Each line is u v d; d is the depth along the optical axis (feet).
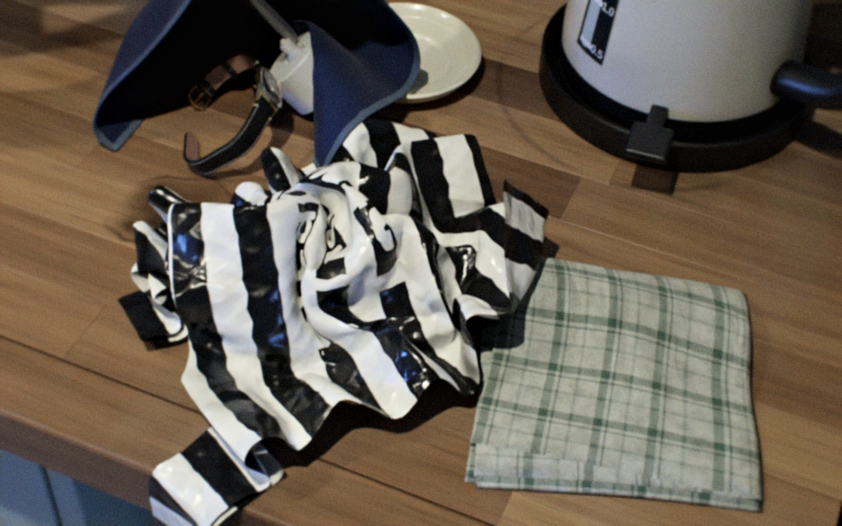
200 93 2.705
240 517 2.074
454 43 2.873
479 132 2.713
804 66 2.559
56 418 2.158
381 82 2.683
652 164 2.649
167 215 2.344
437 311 2.231
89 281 2.373
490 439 2.135
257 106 2.525
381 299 2.259
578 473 2.101
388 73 2.729
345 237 2.229
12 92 2.734
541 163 2.655
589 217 2.550
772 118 2.683
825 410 2.243
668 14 2.466
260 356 2.205
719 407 2.209
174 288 2.150
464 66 2.813
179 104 2.732
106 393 2.198
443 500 2.081
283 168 2.455
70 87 2.754
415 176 2.458
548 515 2.070
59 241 2.440
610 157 2.677
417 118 2.736
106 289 2.362
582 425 2.163
